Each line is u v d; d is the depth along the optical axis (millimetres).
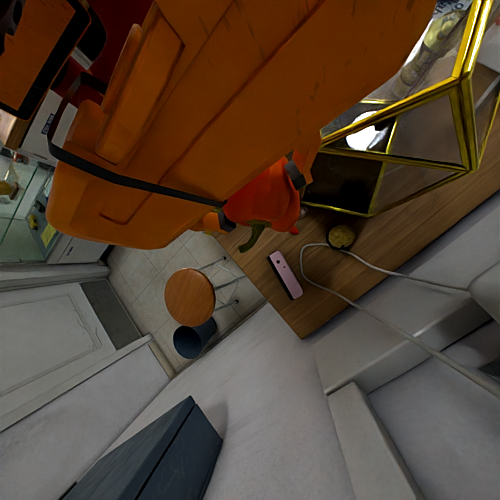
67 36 237
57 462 739
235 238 379
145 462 181
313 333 352
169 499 173
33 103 275
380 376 157
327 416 175
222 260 1366
